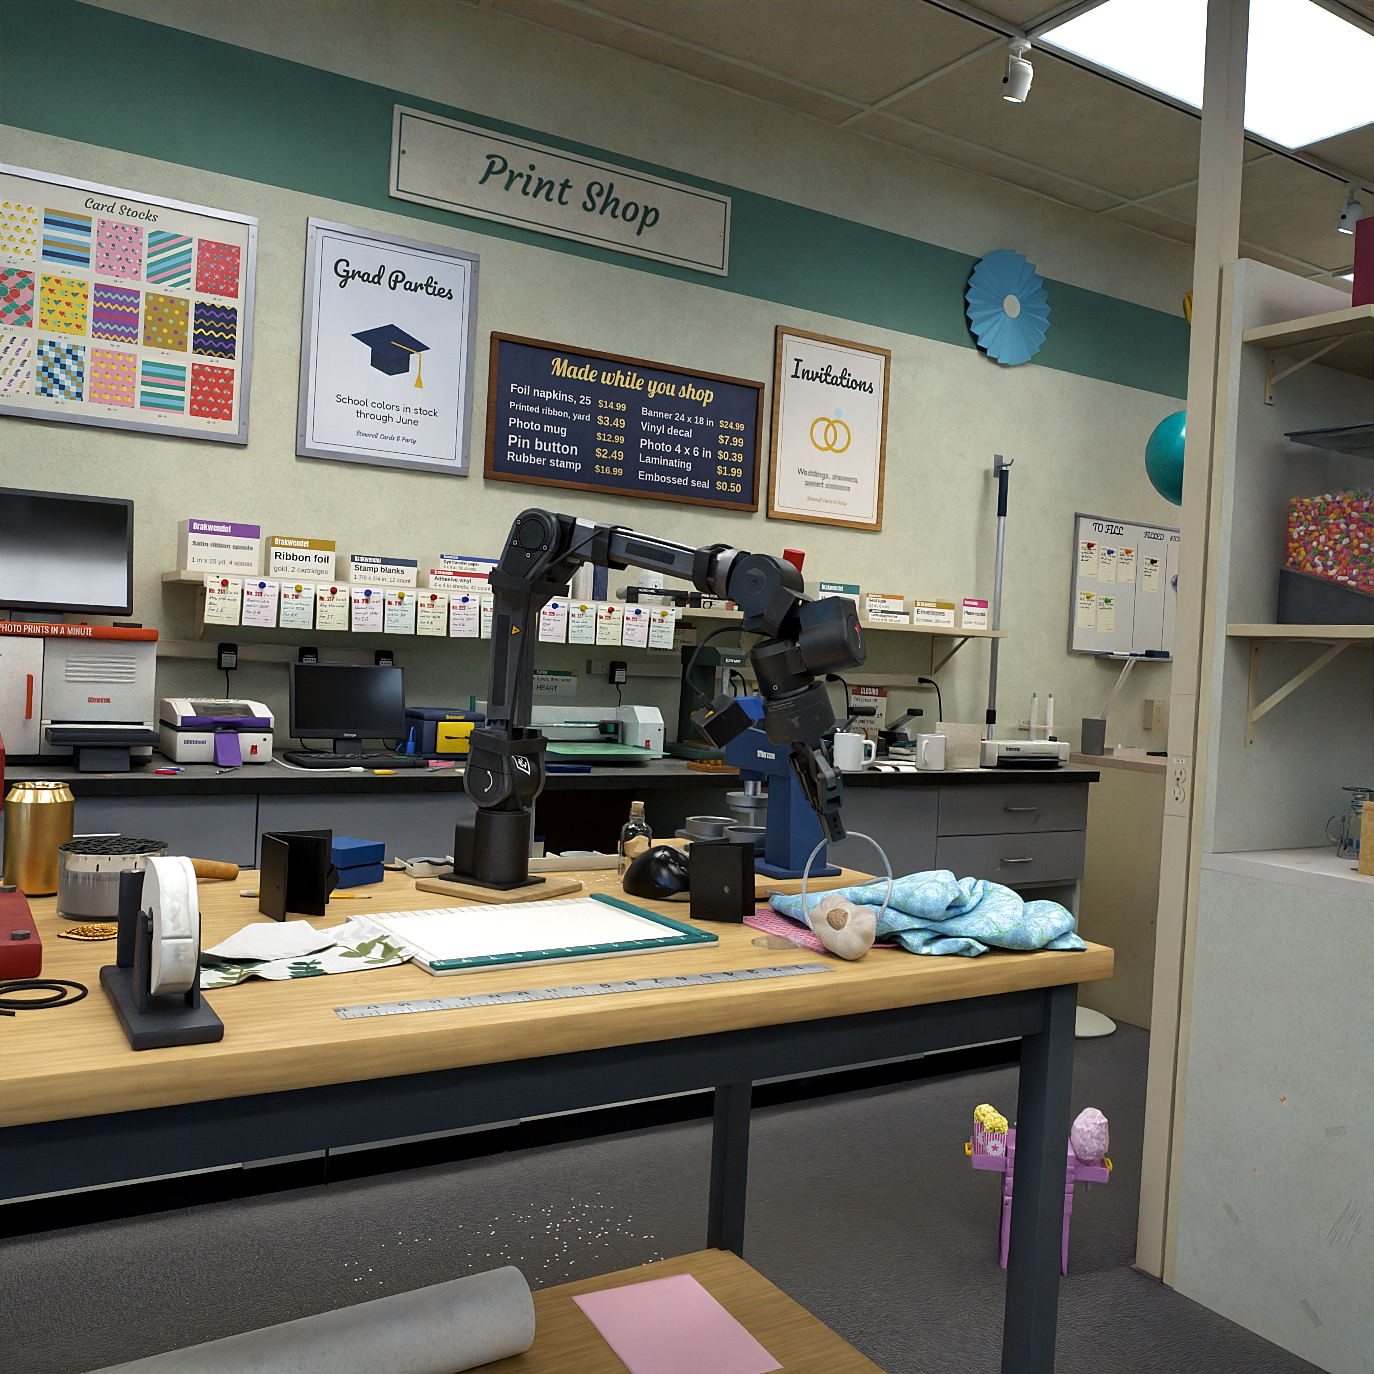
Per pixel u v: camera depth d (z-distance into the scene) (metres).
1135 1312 2.319
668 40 3.466
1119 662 4.789
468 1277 1.516
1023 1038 1.341
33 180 2.800
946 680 4.324
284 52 3.083
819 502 3.995
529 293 3.453
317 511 3.175
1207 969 2.378
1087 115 3.812
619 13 3.348
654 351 3.667
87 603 2.705
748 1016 1.075
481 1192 2.697
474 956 1.120
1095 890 4.420
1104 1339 2.219
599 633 3.326
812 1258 2.474
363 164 3.198
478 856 1.445
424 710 3.074
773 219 3.869
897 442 4.165
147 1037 0.844
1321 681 2.543
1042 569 4.548
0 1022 0.886
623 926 1.275
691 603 3.570
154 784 2.385
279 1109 0.901
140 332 2.932
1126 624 4.783
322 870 1.281
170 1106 0.861
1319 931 2.189
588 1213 2.623
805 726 1.291
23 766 2.456
